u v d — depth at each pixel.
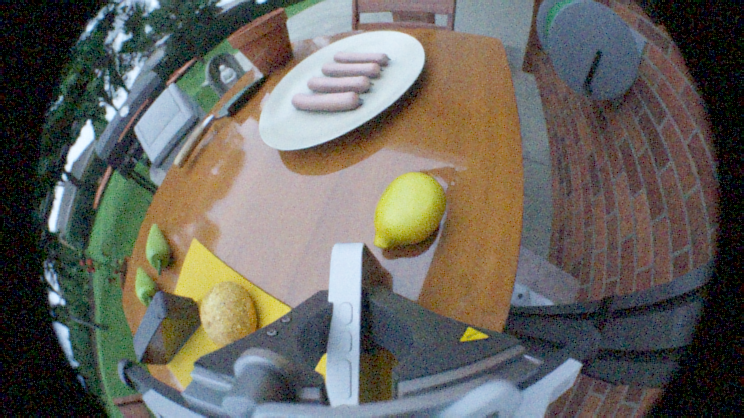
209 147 0.328
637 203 0.258
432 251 0.174
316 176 0.233
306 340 0.071
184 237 0.239
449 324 0.069
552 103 0.966
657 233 0.163
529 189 0.921
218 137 0.335
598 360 0.055
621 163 0.343
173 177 0.326
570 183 0.699
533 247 0.798
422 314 0.080
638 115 0.228
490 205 0.182
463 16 1.191
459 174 0.202
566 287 0.327
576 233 0.577
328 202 0.215
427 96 0.263
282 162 0.255
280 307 0.170
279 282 0.185
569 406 0.198
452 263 0.167
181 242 0.237
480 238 0.171
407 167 0.216
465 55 0.308
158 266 0.186
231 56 1.432
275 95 0.302
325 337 0.088
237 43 0.307
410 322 0.074
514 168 0.193
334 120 0.256
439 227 0.183
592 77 0.310
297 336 0.064
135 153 0.690
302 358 0.064
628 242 0.275
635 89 0.210
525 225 0.850
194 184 0.288
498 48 0.315
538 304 0.325
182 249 0.230
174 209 0.276
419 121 0.243
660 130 0.141
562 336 0.114
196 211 0.256
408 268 0.172
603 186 0.443
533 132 1.068
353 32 0.449
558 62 0.359
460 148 0.215
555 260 0.687
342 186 0.220
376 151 0.233
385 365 0.135
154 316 0.118
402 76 0.274
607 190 0.417
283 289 0.182
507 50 1.285
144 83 0.616
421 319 0.076
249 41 0.310
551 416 0.229
